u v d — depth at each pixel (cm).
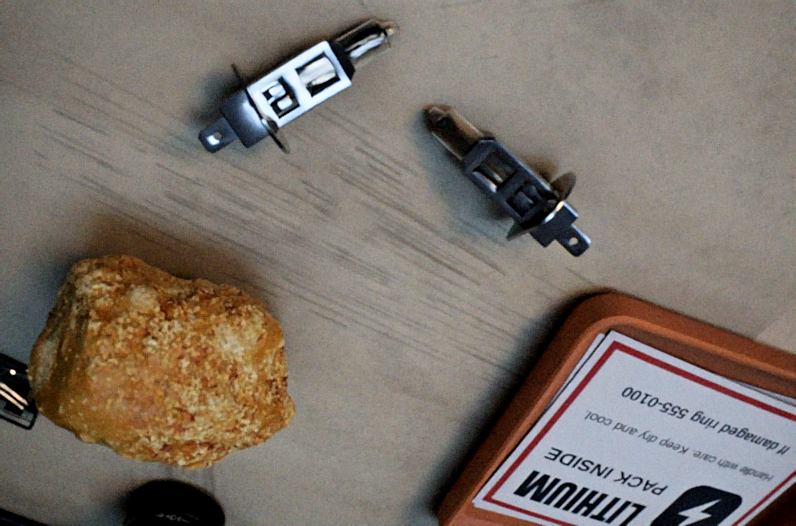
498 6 14.2
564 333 18.3
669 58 14.8
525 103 15.4
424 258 17.8
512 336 19.3
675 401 19.9
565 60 14.9
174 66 14.8
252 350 14.7
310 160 16.2
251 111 14.0
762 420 20.4
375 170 16.4
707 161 16.3
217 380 13.9
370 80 15.1
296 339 19.3
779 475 22.0
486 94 15.3
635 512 23.0
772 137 15.9
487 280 18.2
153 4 14.0
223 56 14.7
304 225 17.2
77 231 17.3
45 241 17.4
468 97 15.4
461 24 14.4
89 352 12.6
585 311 17.8
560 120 15.7
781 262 18.0
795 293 18.6
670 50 14.7
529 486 22.3
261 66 14.9
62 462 22.5
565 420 20.5
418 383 20.3
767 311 18.9
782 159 16.2
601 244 17.6
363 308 18.7
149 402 12.9
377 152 16.1
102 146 15.9
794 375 18.3
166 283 14.4
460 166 16.3
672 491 22.3
